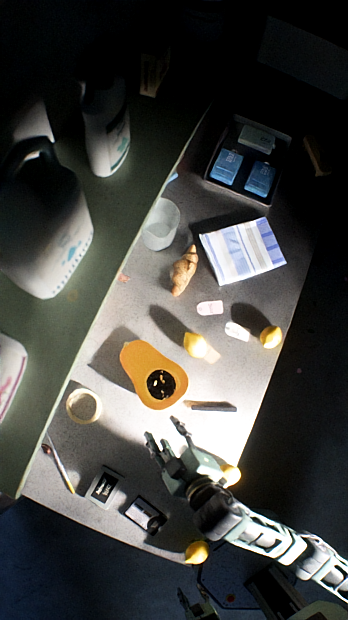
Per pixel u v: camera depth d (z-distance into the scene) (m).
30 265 0.477
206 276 1.149
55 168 0.480
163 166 0.702
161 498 0.997
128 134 0.652
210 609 0.980
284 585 1.343
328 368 2.056
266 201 1.226
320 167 1.225
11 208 0.396
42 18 0.445
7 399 0.553
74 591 1.663
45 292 0.589
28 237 0.439
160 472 1.014
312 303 2.131
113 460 1.009
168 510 0.992
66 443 1.006
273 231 1.205
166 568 1.742
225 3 0.689
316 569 0.736
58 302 0.627
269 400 1.988
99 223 0.664
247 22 0.833
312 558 0.732
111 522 0.969
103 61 0.446
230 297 1.142
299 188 1.253
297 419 1.979
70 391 1.038
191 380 1.078
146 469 1.012
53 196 0.472
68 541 1.727
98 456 1.007
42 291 0.581
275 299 1.154
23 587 1.635
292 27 1.550
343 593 0.770
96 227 0.662
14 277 0.535
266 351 1.116
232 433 1.056
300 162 1.279
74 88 0.654
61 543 1.720
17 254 0.441
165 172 0.699
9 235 0.409
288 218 1.221
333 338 2.098
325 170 1.225
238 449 1.047
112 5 0.595
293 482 1.902
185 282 1.108
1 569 1.645
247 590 1.515
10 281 0.626
